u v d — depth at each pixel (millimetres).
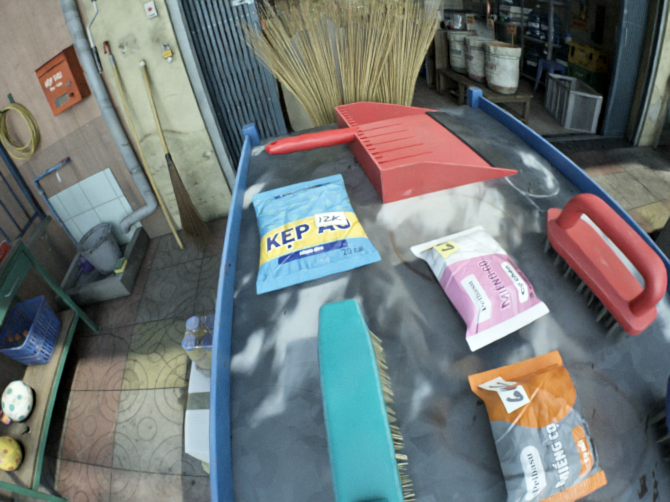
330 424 161
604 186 1690
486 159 418
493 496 153
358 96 576
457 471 173
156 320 1483
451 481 169
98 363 1315
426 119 541
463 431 194
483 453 178
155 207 1777
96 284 1572
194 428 621
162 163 1668
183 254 1824
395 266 315
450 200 374
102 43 1083
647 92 1653
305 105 579
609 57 2117
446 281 256
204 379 714
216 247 1815
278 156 523
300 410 226
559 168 386
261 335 281
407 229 349
